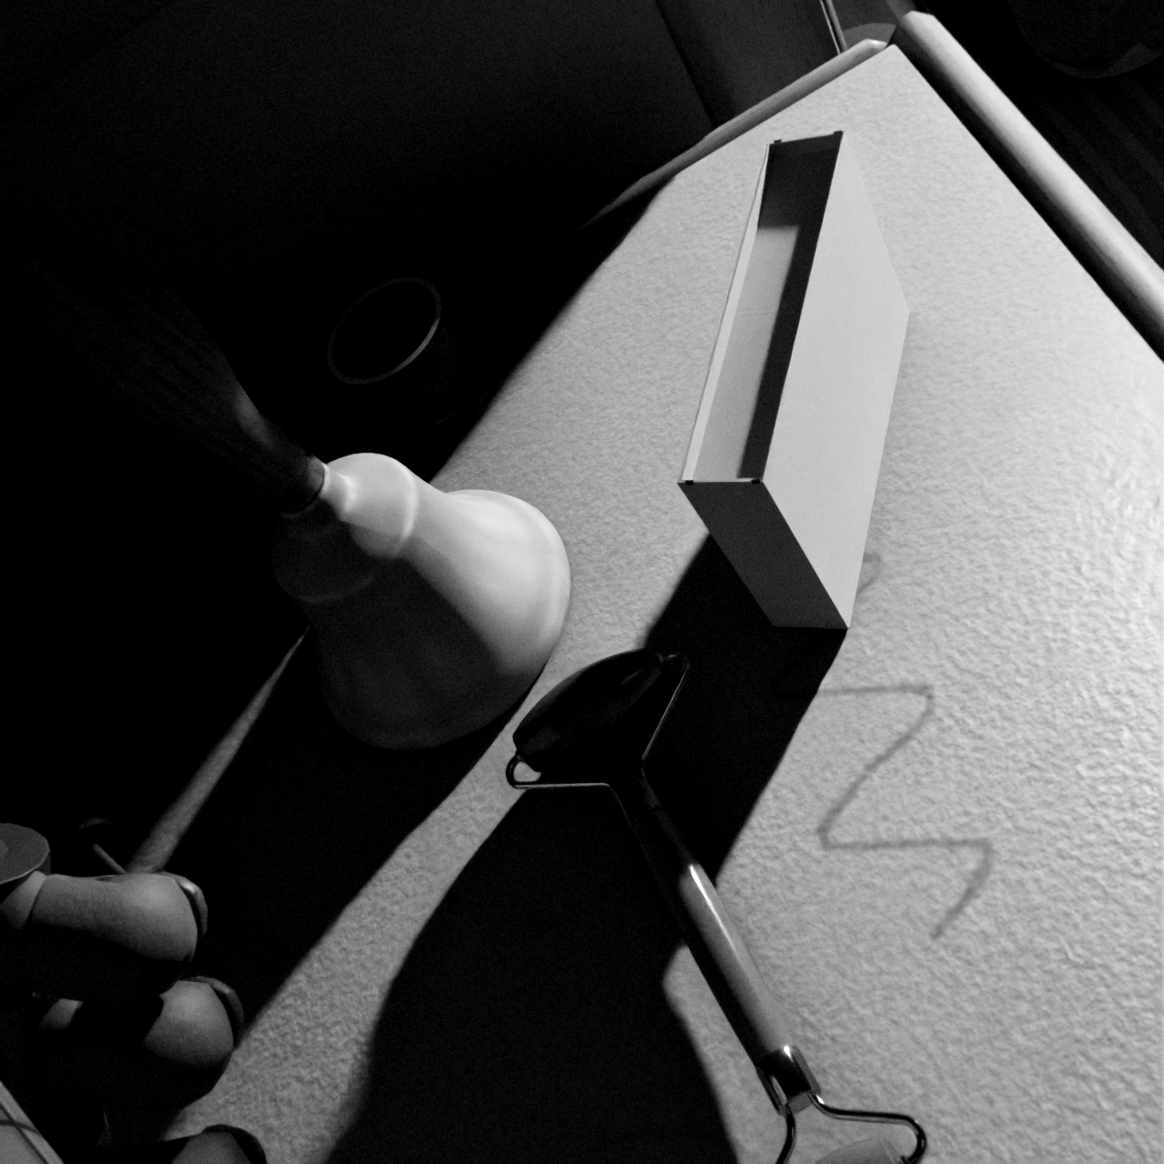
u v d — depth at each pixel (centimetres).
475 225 48.5
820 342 30.2
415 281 40.5
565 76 45.0
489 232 48.9
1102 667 29.3
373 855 35.2
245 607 42.0
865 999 28.0
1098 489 31.4
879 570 32.9
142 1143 33.9
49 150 42.0
